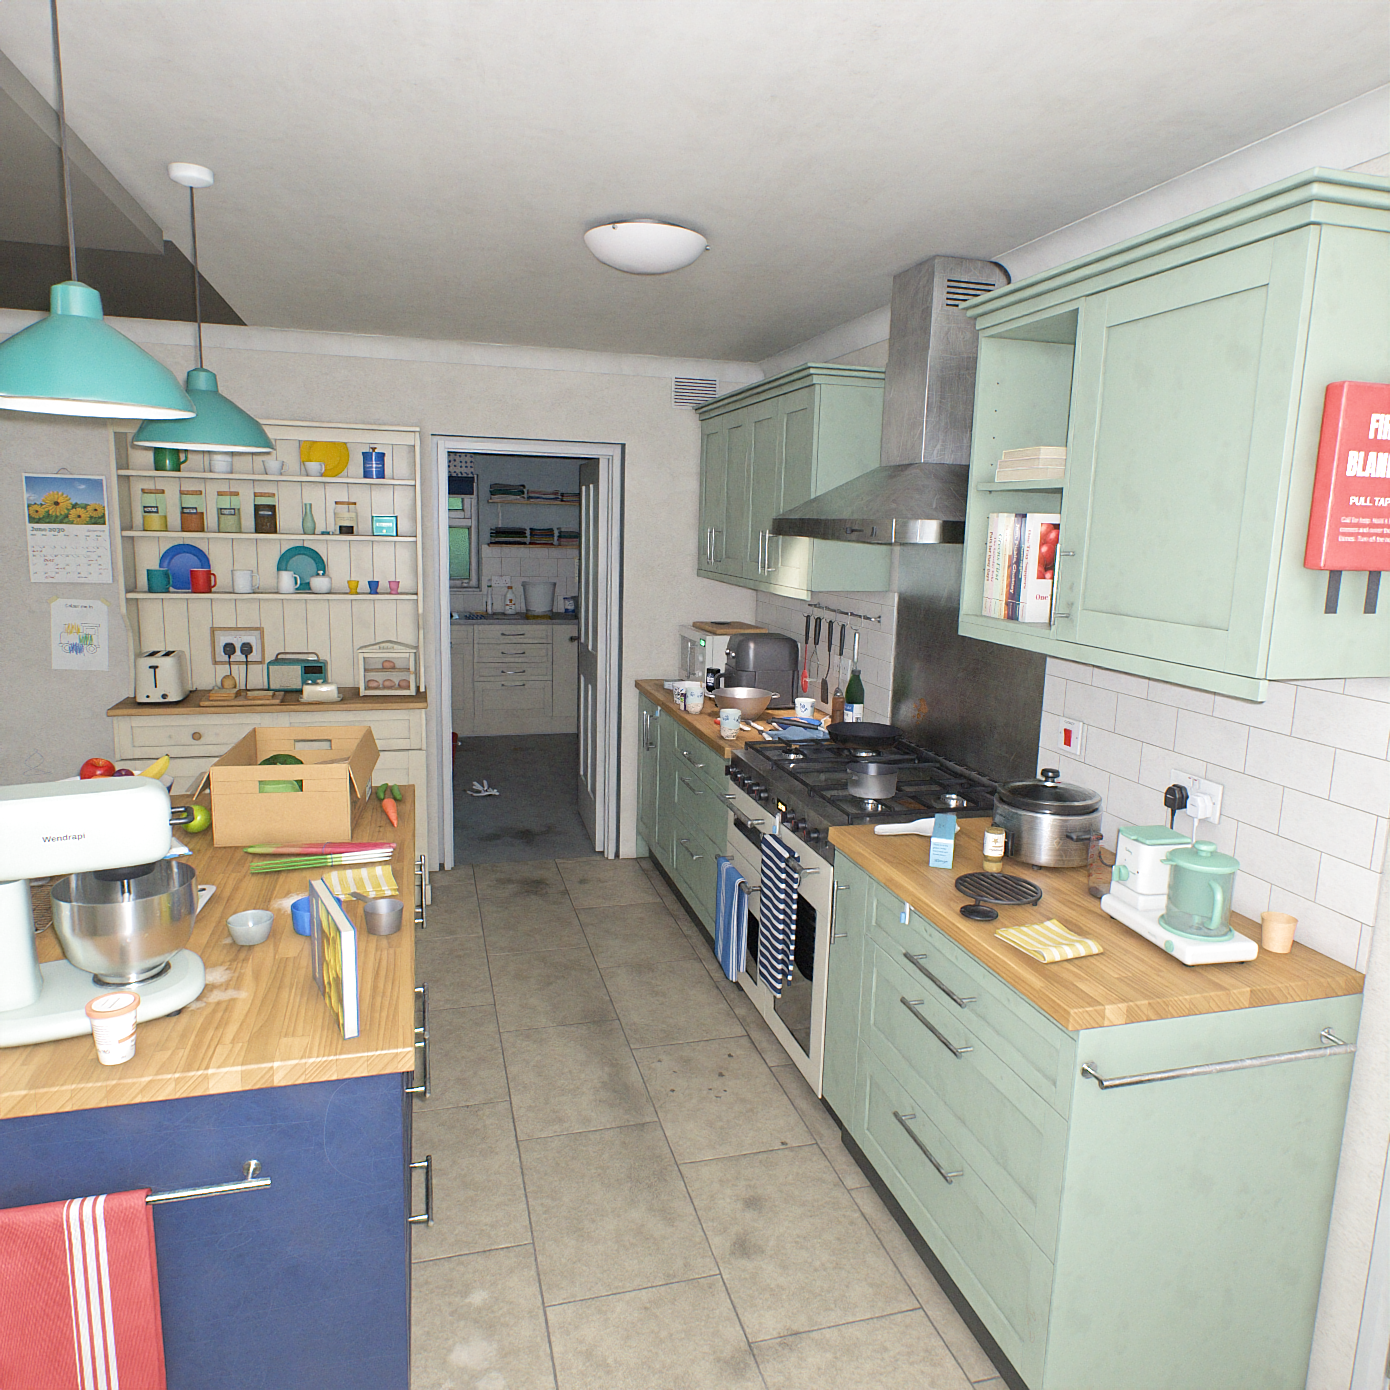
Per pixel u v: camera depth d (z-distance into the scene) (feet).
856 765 9.261
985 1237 6.374
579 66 5.434
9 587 13.395
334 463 14.125
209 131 6.518
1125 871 6.455
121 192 7.640
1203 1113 5.713
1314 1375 6.291
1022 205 7.560
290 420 13.312
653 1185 8.372
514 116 6.138
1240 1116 5.795
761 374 15.629
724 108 5.934
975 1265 6.498
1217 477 5.591
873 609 12.091
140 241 8.498
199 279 10.727
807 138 6.361
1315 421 5.143
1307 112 5.768
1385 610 5.481
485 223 8.405
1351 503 5.127
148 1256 4.493
